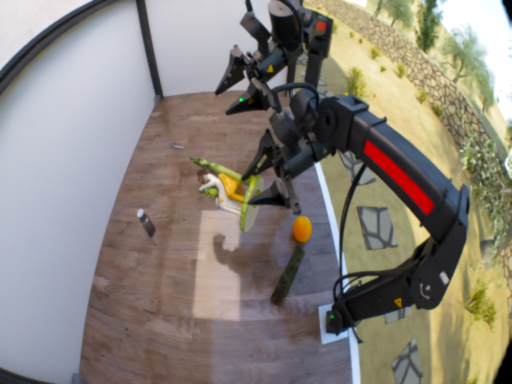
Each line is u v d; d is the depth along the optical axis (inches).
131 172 29.70
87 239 19.17
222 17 31.80
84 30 15.42
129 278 19.99
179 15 30.96
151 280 20.09
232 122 35.87
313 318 17.37
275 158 14.65
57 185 14.15
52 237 12.86
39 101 10.45
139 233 23.49
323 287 19.15
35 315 8.14
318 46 19.92
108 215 24.51
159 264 21.25
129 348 15.34
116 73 24.88
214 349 16.20
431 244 5.46
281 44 12.23
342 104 9.05
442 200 4.22
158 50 35.48
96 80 20.09
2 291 4.53
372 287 9.89
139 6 27.39
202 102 40.38
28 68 7.97
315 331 16.55
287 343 16.22
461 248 2.92
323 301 18.26
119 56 24.96
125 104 28.76
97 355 13.94
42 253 11.02
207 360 15.54
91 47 17.66
